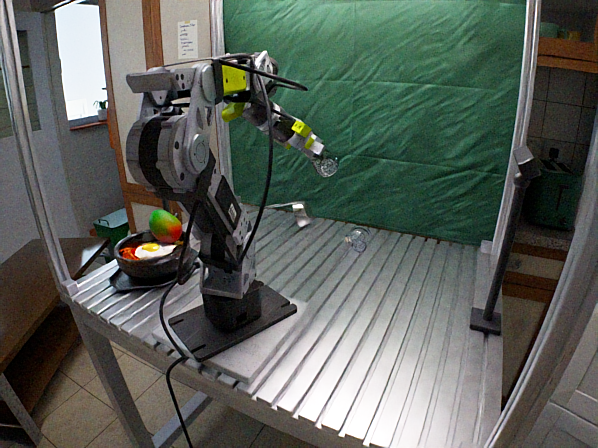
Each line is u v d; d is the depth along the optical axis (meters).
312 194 1.104
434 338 0.597
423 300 0.704
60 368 1.591
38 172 0.622
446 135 0.862
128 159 0.360
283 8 0.922
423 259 0.864
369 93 0.915
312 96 0.984
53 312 1.776
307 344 0.593
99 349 0.794
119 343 0.678
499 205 0.858
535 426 1.034
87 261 1.781
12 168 2.287
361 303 0.708
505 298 1.136
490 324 0.604
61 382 1.506
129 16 1.351
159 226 0.792
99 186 3.267
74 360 1.656
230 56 0.418
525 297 1.096
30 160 0.606
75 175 2.881
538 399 0.285
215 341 0.559
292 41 0.947
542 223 1.026
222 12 0.998
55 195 2.685
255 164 1.166
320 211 1.113
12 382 1.277
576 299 0.241
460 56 0.771
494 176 0.840
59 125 2.626
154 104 0.396
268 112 0.478
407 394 0.487
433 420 0.440
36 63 2.274
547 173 0.980
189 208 0.483
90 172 3.141
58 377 1.533
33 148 0.601
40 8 2.169
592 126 1.133
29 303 1.394
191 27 1.249
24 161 0.590
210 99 0.391
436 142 0.881
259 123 0.642
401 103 0.881
